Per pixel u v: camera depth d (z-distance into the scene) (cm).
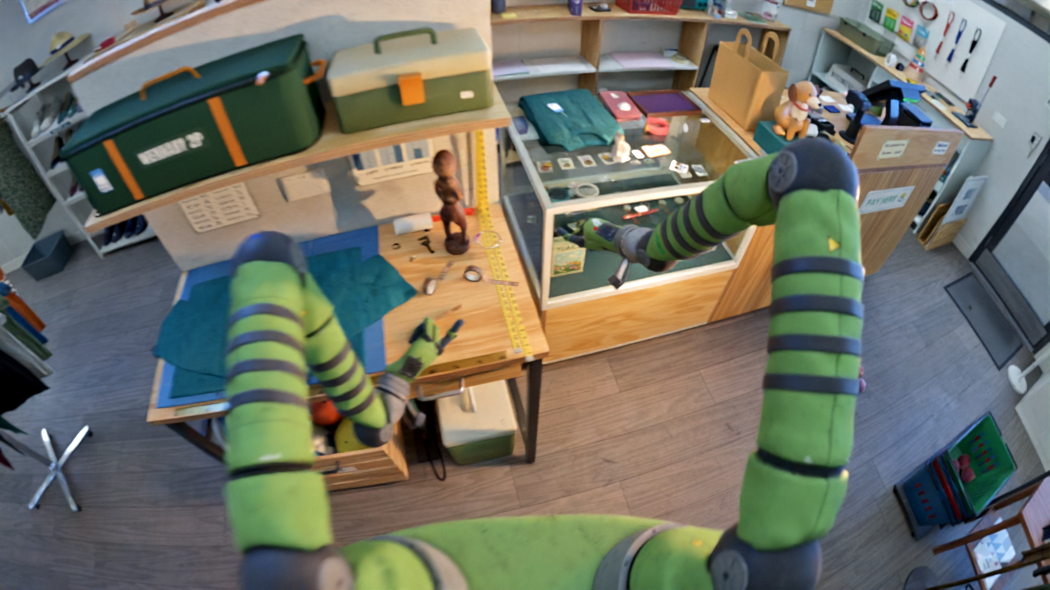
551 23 251.7
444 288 107.1
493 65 254.6
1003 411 150.5
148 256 241.9
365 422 72.7
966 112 187.1
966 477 115.7
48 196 210.9
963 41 176.9
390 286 105.3
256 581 30.3
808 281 35.1
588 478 158.9
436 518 150.0
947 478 108.6
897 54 243.9
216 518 143.3
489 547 53.6
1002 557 88.5
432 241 117.3
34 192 194.5
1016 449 134.3
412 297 105.2
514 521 56.0
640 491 154.4
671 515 147.5
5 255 230.6
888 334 191.6
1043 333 161.3
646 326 177.0
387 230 120.5
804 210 36.5
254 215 107.2
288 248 53.3
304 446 40.7
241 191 100.5
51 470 142.6
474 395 152.0
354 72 70.9
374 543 46.1
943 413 158.0
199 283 106.3
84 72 61.3
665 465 160.3
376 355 94.1
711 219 55.9
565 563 51.9
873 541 127.5
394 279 107.0
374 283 106.0
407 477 152.1
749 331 197.9
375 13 78.3
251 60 67.3
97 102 68.1
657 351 193.3
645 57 266.9
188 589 122.0
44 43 145.4
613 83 295.0
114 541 127.9
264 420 39.1
